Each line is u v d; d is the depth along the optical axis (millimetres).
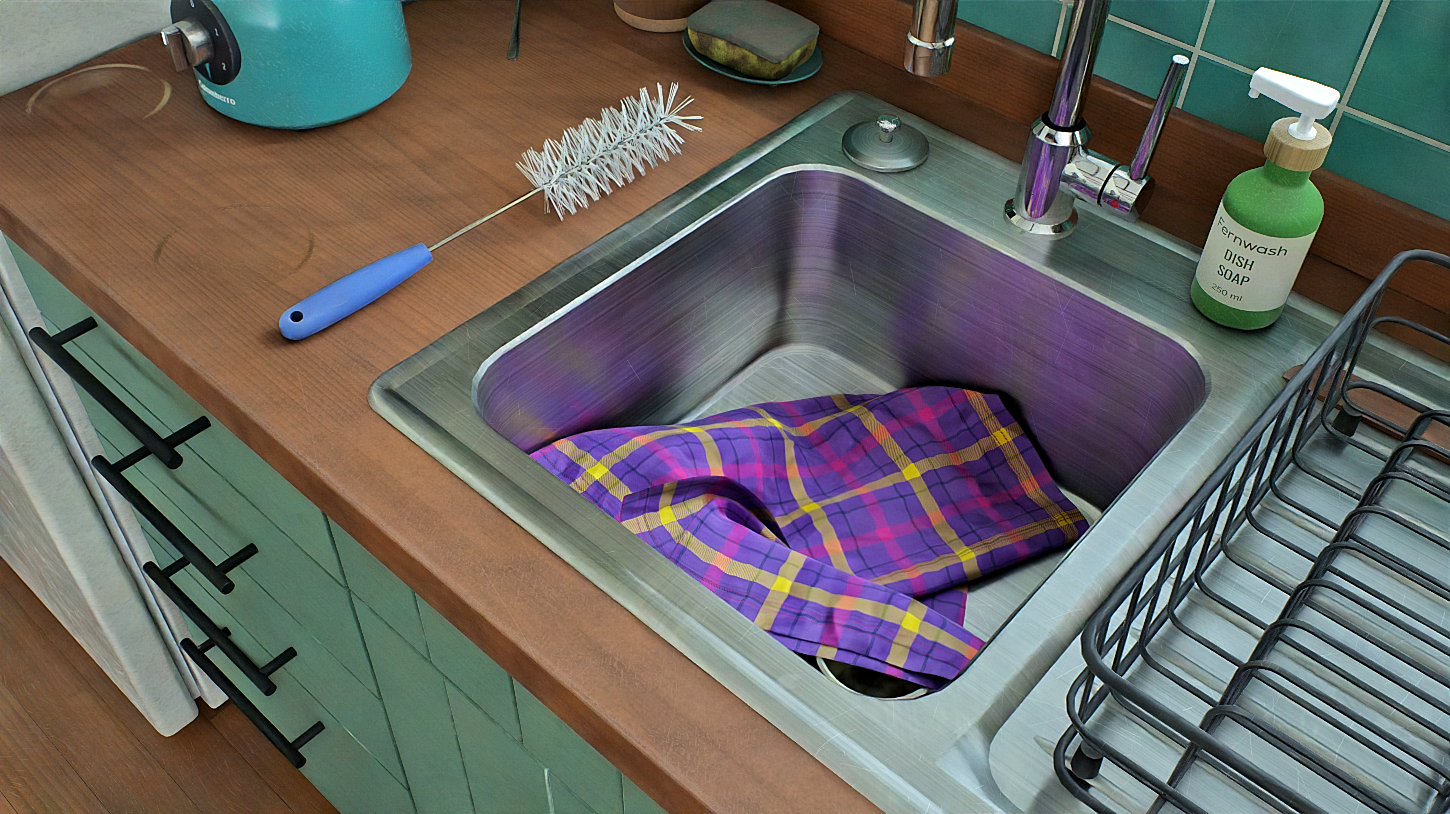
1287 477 759
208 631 1142
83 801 1548
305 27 923
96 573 1345
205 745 1605
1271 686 627
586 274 869
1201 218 935
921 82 1062
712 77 1060
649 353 939
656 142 940
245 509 988
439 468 744
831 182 975
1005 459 969
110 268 867
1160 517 729
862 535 918
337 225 906
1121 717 640
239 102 961
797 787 605
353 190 936
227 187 935
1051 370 923
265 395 783
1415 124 821
